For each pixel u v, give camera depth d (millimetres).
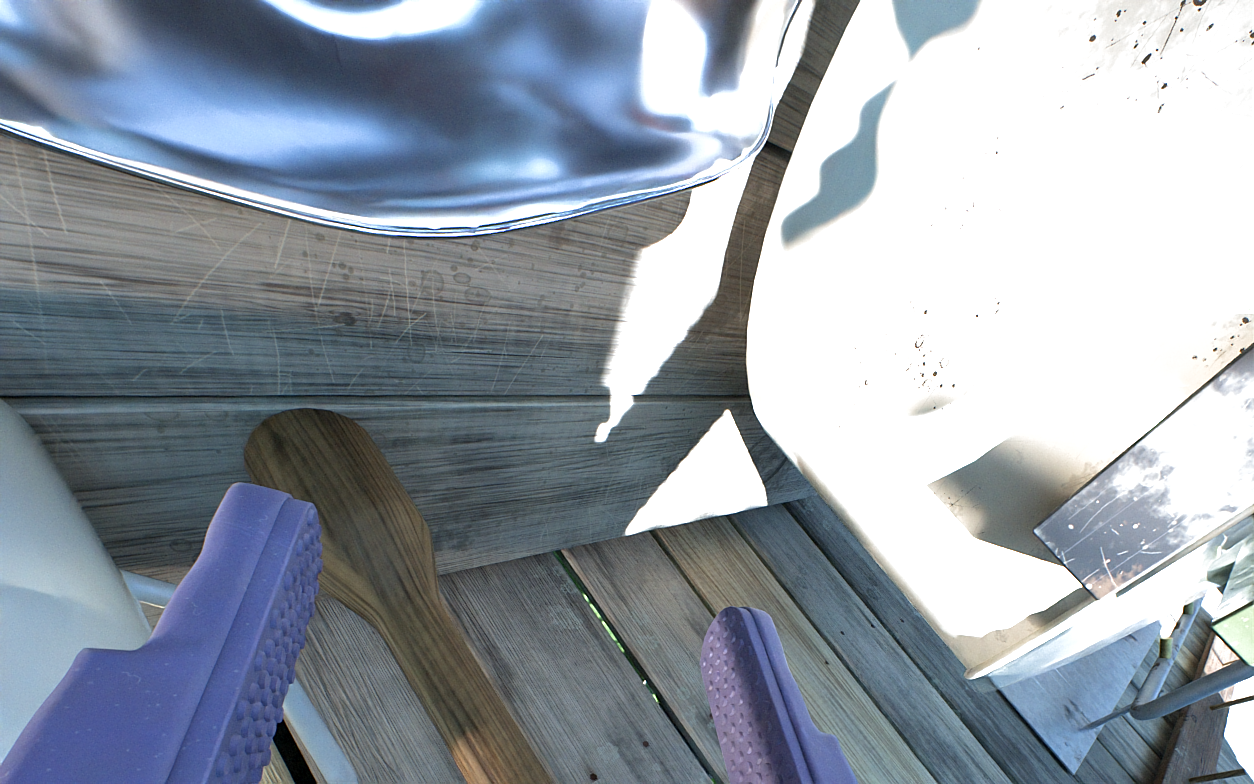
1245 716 1135
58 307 185
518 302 277
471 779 224
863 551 781
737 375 426
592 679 468
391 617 238
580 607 503
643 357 355
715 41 152
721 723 136
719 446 492
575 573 527
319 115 145
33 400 203
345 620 400
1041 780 686
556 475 396
